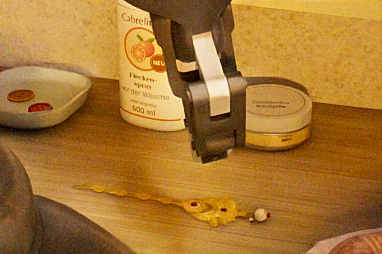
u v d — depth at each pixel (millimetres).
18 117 676
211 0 353
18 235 378
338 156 654
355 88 740
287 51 745
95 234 530
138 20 661
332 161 646
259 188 606
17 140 671
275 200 590
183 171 627
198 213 569
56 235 533
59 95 743
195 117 362
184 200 584
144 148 661
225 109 364
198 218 564
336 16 723
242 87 356
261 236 548
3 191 391
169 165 636
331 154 657
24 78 766
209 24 364
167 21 386
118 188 603
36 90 753
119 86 702
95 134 683
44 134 682
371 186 611
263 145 656
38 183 608
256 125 653
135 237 544
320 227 559
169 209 577
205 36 371
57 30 795
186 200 589
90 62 797
